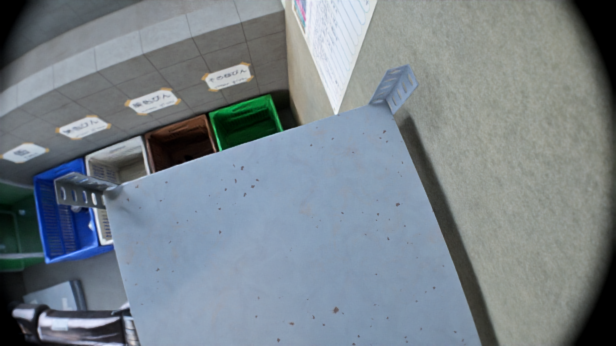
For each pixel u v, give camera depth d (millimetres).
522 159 256
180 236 391
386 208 402
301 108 1502
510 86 242
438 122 377
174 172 409
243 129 1932
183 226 394
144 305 372
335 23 616
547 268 257
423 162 452
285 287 380
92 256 1762
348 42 583
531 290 287
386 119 429
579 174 198
